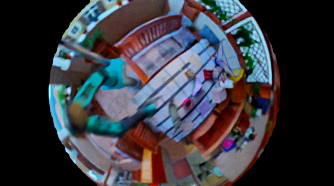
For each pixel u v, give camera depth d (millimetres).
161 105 721
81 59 539
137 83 1271
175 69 712
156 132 1059
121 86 535
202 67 763
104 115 1555
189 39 866
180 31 824
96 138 1475
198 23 887
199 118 817
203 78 776
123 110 1394
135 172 1437
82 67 693
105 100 1294
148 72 982
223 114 1213
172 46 977
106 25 524
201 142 1101
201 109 804
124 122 249
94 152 1065
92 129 103
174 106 691
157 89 701
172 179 546
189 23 902
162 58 993
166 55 996
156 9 894
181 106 757
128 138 1478
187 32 797
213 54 784
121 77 521
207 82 791
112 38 984
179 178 904
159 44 960
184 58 717
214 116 787
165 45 957
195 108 790
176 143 1695
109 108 1326
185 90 748
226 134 751
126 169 1513
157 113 721
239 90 819
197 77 742
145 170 700
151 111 311
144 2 500
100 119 163
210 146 847
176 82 726
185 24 855
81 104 98
